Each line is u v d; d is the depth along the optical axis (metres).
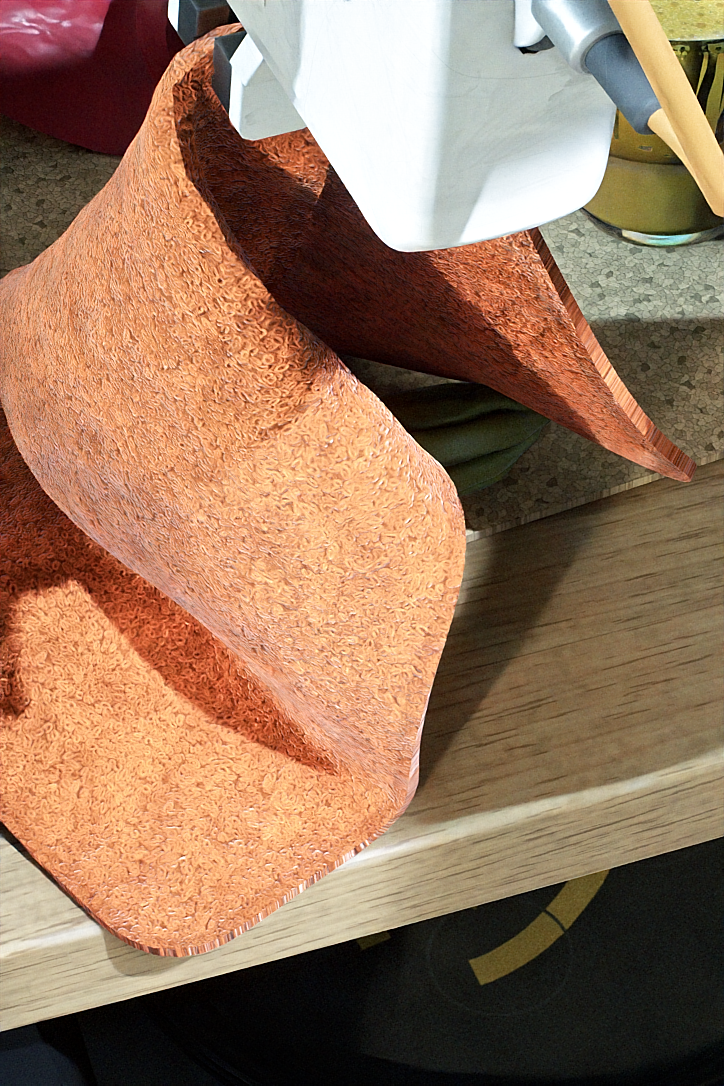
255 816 0.564
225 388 0.483
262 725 0.571
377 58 0.357
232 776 0.569
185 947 0.540
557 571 0.622
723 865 1.014
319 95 0.383
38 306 0.526
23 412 0.544
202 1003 0.963
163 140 0.455
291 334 0.476
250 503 0.500
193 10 0.455
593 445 0.647
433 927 0.990
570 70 0.357
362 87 0.366
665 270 0.693
